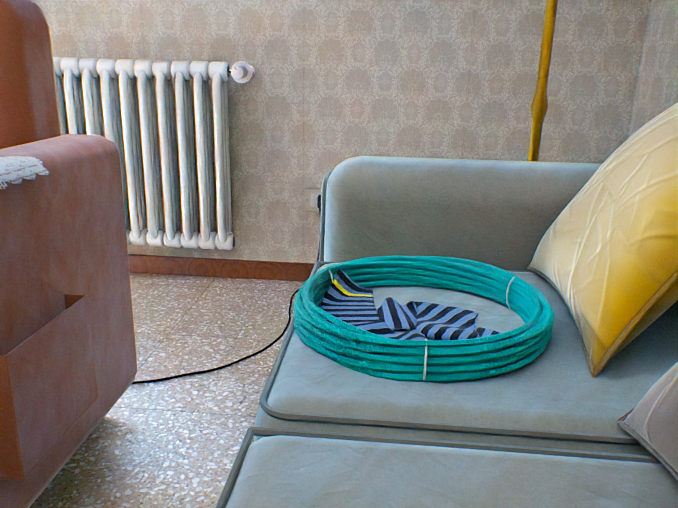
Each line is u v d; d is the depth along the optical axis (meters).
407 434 0.614
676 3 1.733
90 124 2.049
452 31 1.987
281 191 2.193
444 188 1.057
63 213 0.999
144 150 2.058
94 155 1.103
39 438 0.892
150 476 1.214
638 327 0.694
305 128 2.120
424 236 1.078
